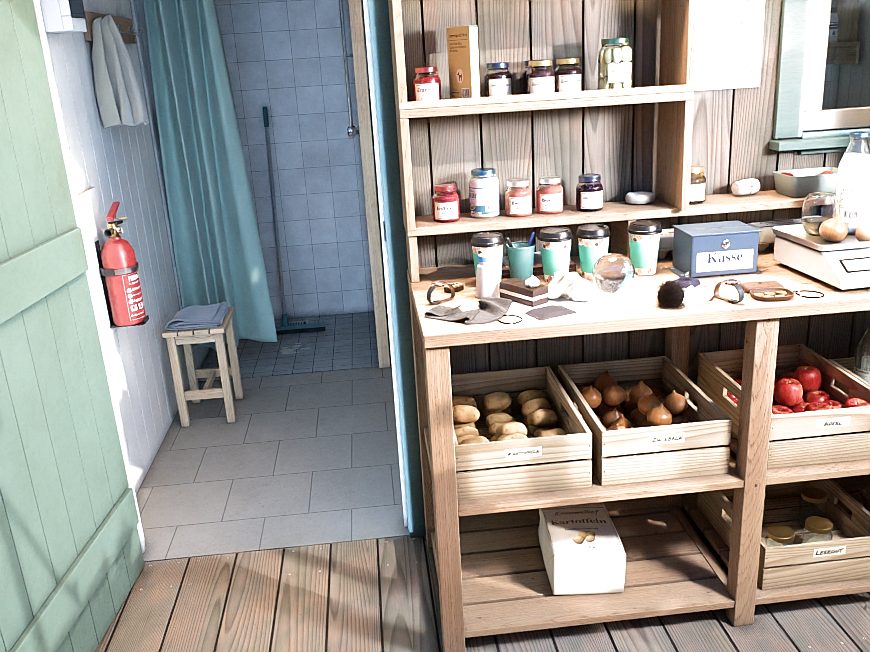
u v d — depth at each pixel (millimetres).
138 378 3178
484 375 2409
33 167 2003
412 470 2583
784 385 2246
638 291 2031
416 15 2175
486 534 2510
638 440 2011
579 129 2310
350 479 3049
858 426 2059
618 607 2150
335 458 3216
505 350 2501
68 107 2652
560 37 2226
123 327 3043
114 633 2287
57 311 2090
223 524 2800
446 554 2013
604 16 2220
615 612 2132
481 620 2133
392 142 2257
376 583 2439
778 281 2044
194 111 3704
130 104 3003
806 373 2320
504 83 2144
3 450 1810
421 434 2472
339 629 2252
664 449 2026
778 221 2362
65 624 2010
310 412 3648
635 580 2254
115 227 2755
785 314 1875
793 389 2234
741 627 2165
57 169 2126
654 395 2223
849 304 1883
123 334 3036
